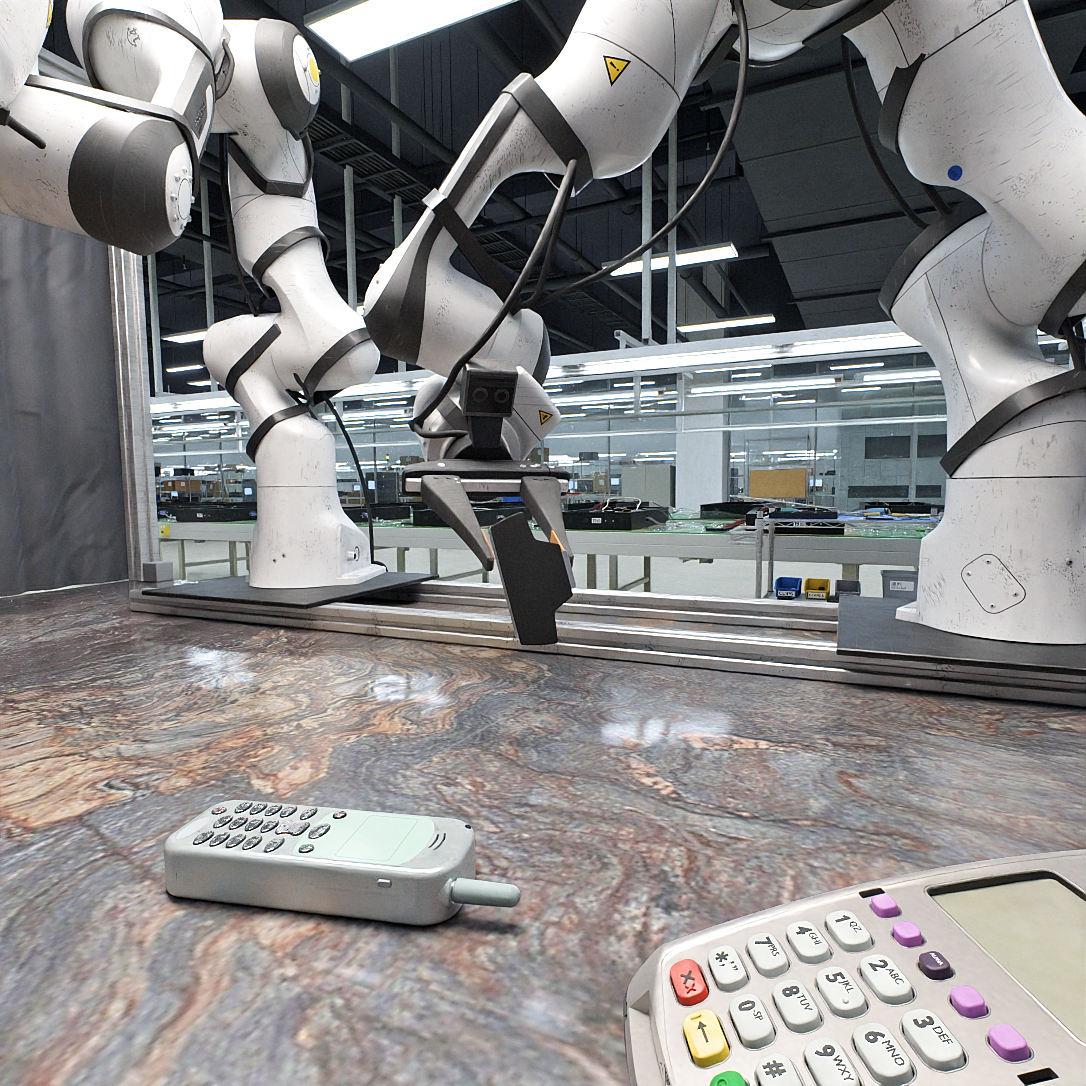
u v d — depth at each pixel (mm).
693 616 851
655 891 287
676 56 542
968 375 604
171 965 246
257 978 239
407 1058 205
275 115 804
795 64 3615
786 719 496
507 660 673
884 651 547
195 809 365
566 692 566
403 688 582
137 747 455
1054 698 520
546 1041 210
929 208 5504
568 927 264
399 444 6596
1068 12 3184
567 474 576
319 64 3823
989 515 591
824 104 3999
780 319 10975
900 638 593
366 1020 219
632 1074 175
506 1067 201
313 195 919
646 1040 184
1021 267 558
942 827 338
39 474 1169
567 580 438
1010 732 465
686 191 5403
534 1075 198
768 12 523
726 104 3989
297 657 694
